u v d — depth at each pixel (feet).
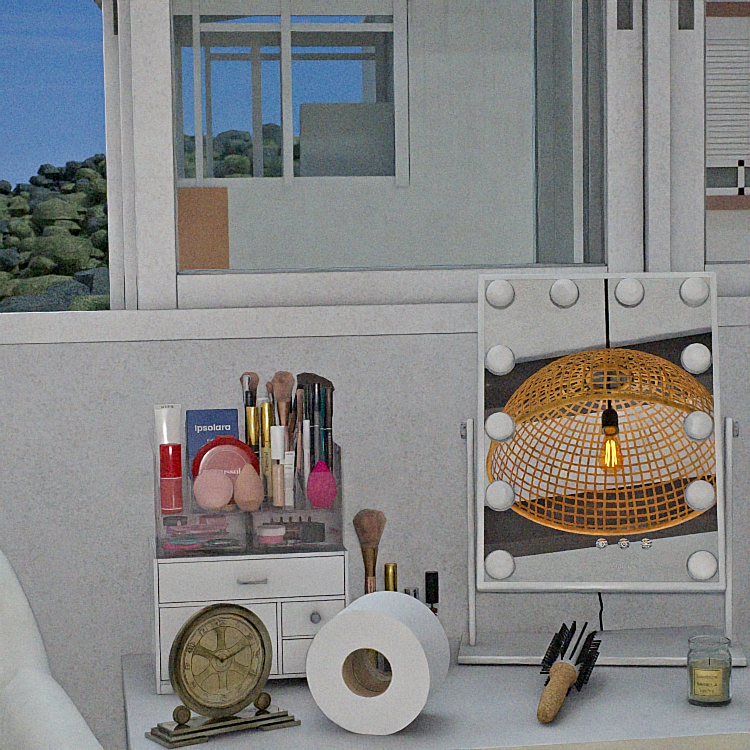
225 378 8.409
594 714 7.210
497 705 7.365
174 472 7.594
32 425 8.293
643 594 8.792
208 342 8.384
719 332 8.748
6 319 8.225
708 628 8.671
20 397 8.276
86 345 8.302
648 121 8.607
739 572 8.856
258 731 7.044
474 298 8.599
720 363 8.760
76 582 8.378
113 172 8.532
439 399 8.567
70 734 6.158
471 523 8.155
